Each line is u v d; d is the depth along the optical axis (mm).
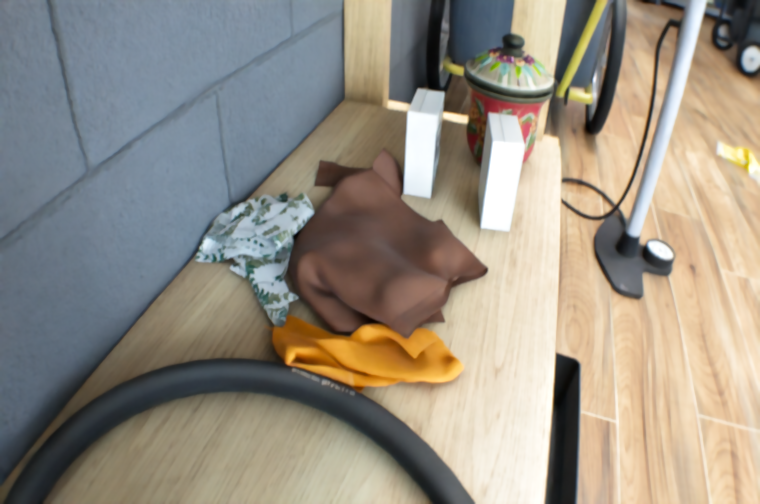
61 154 352
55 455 325
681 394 690
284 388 400
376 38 855
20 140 310
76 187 374
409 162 650
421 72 1558
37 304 350
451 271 548
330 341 436
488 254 581
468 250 570
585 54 1048
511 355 461
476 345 471
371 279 485
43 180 338
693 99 1794
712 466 590
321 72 824
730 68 2306
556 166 761
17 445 341
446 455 379
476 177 721
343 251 523
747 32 2254
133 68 413
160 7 428
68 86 345
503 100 640
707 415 657
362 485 358
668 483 577
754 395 679
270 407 408
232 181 622
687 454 608
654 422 653
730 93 1935
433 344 466
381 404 416
